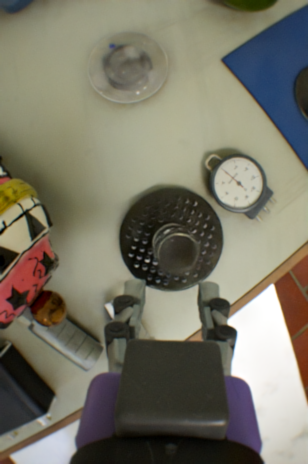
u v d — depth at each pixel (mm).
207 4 281
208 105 292
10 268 197
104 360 315
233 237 306
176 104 291
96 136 292
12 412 276
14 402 275
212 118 294
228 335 163
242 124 295
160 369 97
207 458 76
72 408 320
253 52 284
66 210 298
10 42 277
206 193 301
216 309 185
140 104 290
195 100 291
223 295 312
